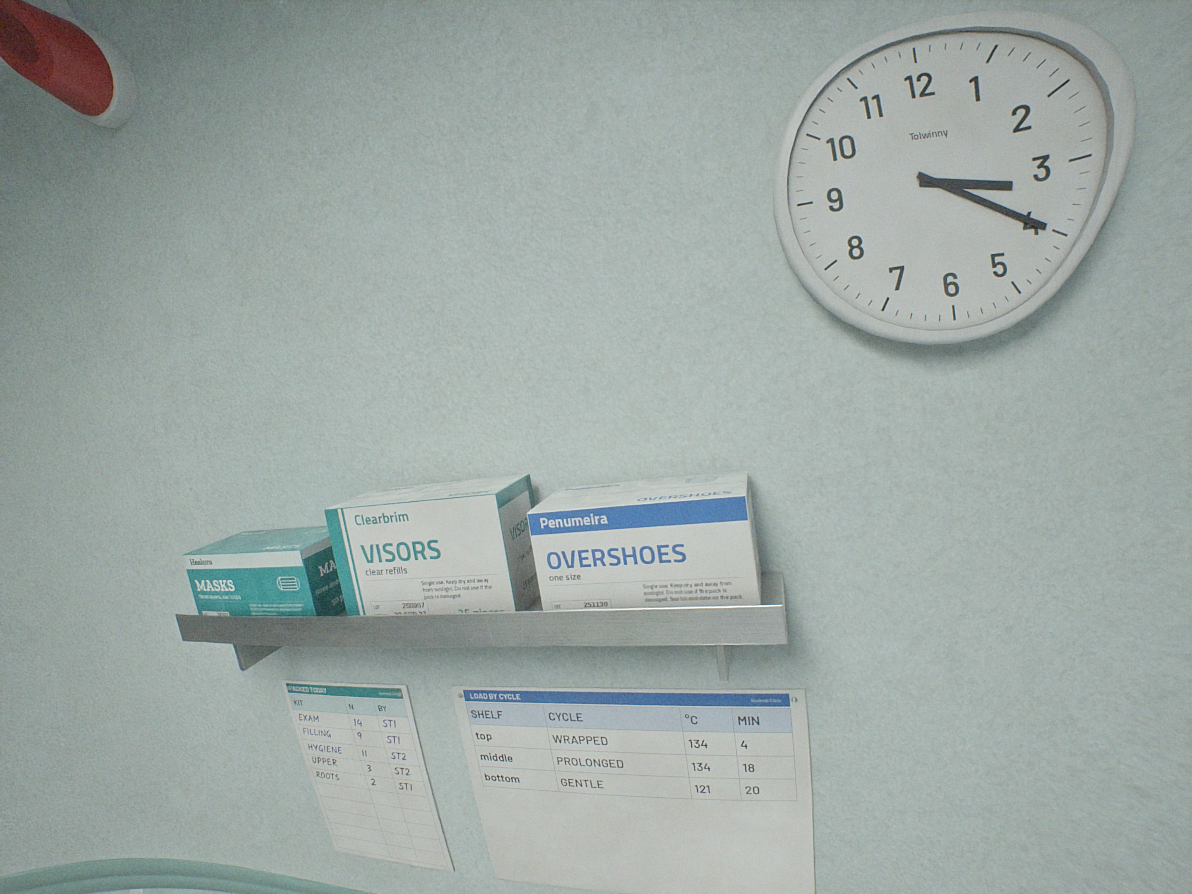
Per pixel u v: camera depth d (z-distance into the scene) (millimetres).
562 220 637
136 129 778
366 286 715
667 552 547
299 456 784
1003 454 556
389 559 639
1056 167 476
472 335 688
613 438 661
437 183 669
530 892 806
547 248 646
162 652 937
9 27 717
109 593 954
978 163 493
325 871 922
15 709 1079
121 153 793
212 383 806
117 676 989
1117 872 591
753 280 594
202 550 732
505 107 633
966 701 601
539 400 678
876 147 515
